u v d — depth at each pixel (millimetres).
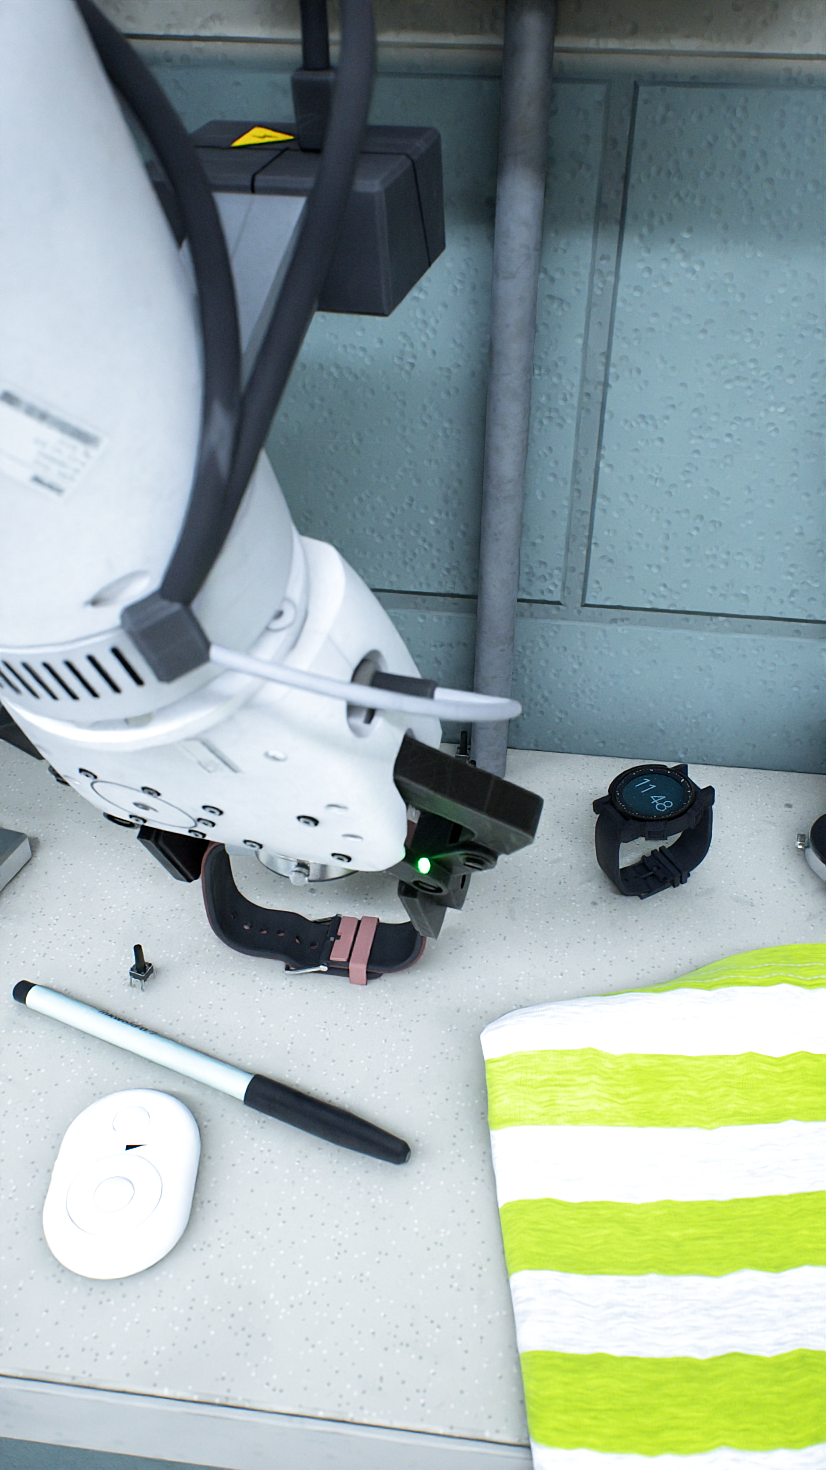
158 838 391
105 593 218
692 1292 329
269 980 432
